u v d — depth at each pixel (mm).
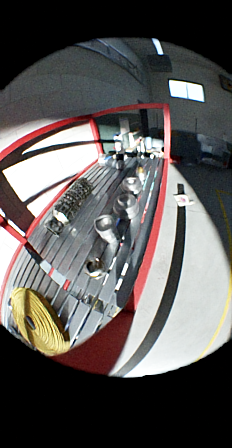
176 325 643
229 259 1055
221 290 767
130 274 261
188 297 917
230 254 1103
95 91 570
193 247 1432
